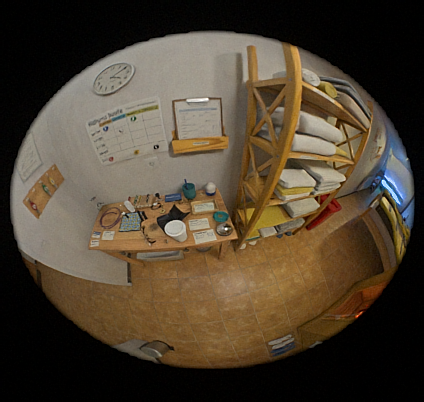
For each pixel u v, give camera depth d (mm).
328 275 821
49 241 230
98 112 294
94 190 679
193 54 153
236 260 1175
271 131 350
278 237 1333
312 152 380
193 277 1038
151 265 1109
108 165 577
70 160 419
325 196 1117
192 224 678
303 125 265
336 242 1141
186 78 295
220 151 692
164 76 258
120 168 623
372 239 911
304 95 247
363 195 1874
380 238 555
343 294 486
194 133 541
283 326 457
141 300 762
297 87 140
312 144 339
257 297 831
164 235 625
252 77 249
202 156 700
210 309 758
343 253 977
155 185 801
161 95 352
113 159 550
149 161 636
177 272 1072
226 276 1043
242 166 688
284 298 763
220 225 623
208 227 663
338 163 929
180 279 1014
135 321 507
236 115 513
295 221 1103
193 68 244
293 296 755
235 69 262
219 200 812
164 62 173
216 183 900
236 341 388
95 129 360
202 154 688
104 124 363
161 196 851
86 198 699
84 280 722
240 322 611
